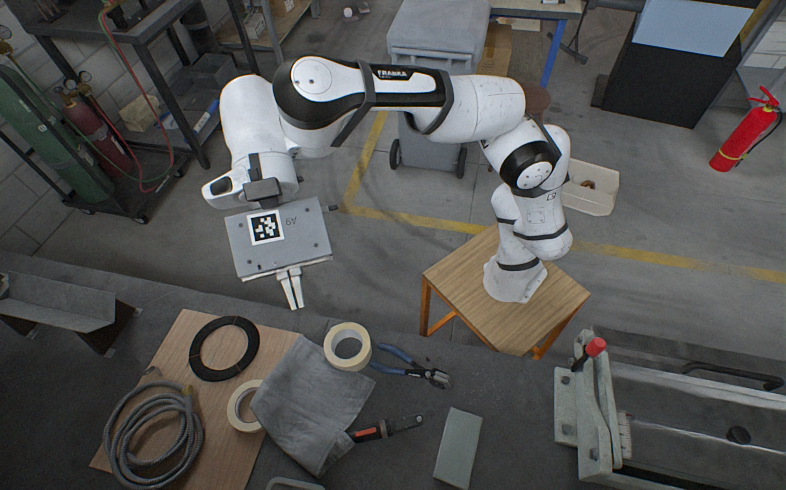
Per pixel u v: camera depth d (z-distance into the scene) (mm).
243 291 2104
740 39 2569
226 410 928
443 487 826
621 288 2041
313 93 494
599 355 872
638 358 860
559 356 1843
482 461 852
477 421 886
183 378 976
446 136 650
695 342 1861
